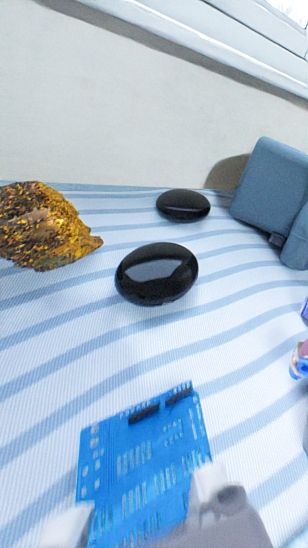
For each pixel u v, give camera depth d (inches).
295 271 11.52
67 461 4.24
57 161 11.90
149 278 7.31
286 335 8.32
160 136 14.27
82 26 10.32
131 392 5.45
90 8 10.22
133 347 6.24
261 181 11.90
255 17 20.12
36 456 4.14
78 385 5.19
